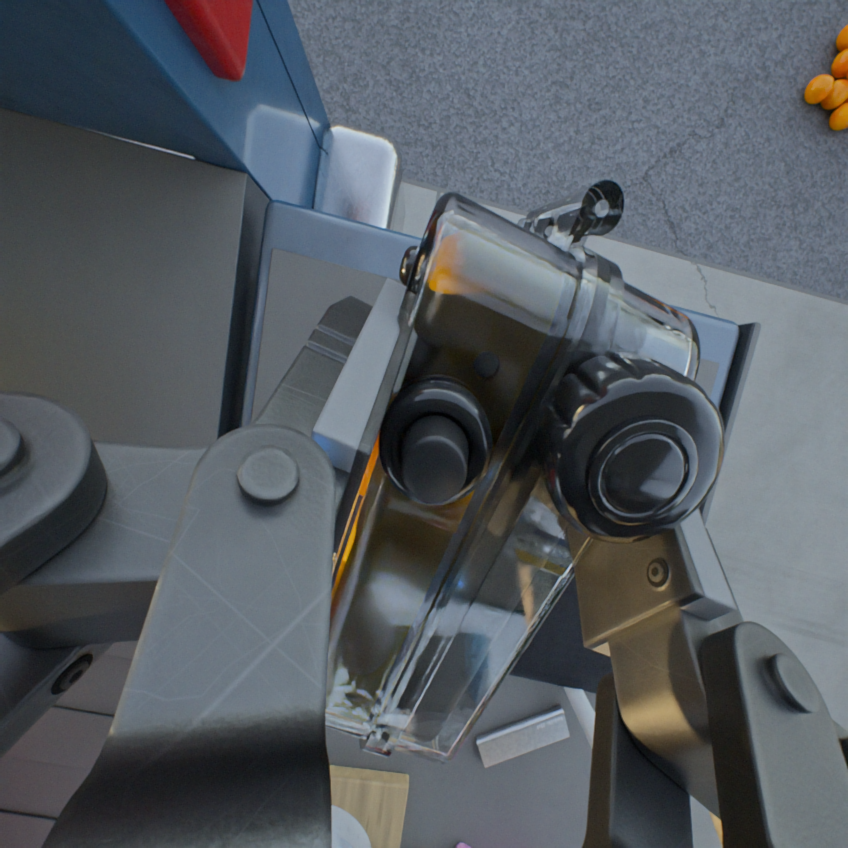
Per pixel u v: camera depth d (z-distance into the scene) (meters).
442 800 0.404
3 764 0.384
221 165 0.319
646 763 0.050
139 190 0.319
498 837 0.413
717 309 1.197
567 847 0.418
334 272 0.330
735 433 1.252
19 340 0.331
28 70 0.246
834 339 1.223
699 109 1.118
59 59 0.226
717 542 1.301
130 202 0.320
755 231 1.170
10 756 0.379
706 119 1.122
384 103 1.085
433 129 1.098
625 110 1.111
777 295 1.198
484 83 1.088
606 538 0.051
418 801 0.403
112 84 0.239
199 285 0.331
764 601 1.337
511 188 1.127
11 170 0.314
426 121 1.095
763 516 1.295
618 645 0.056
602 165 1.128
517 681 0.389
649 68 1.098
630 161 1.130
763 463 1.270
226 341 0.338
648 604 0.052
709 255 1.174
